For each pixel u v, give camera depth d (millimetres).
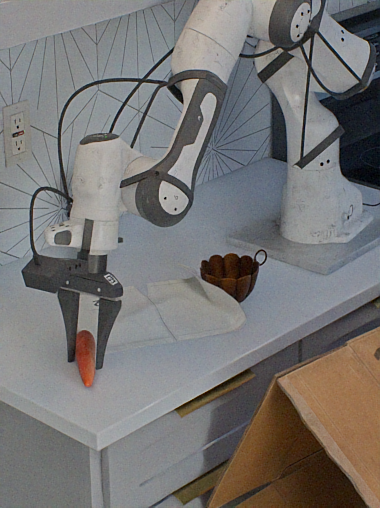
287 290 2964
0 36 2550
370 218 3229
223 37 2645
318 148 3069
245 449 2633
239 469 2683
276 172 3574
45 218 3168
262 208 3365
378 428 2499
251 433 2599
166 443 2647
